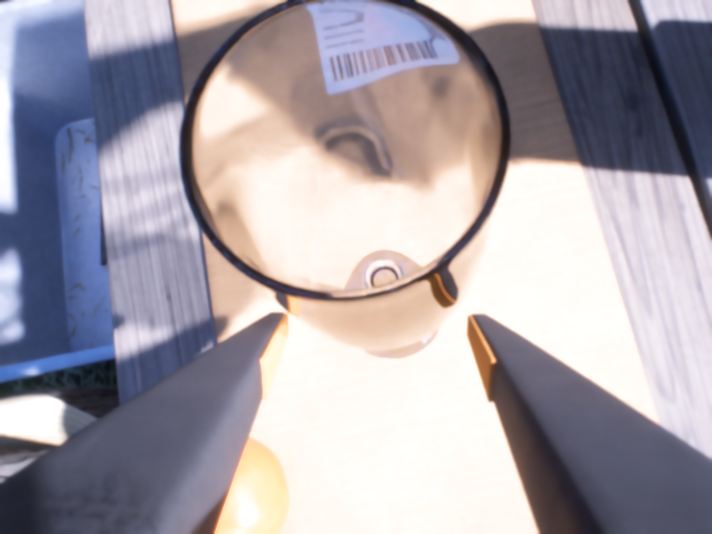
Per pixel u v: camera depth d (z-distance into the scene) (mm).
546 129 304
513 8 322
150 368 301
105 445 86
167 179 324
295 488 277
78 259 919
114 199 325
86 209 937
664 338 280
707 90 305
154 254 315
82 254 921
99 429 91
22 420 466
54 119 950
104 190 326
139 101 337
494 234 294
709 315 280
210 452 87
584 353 277
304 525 273
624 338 277
